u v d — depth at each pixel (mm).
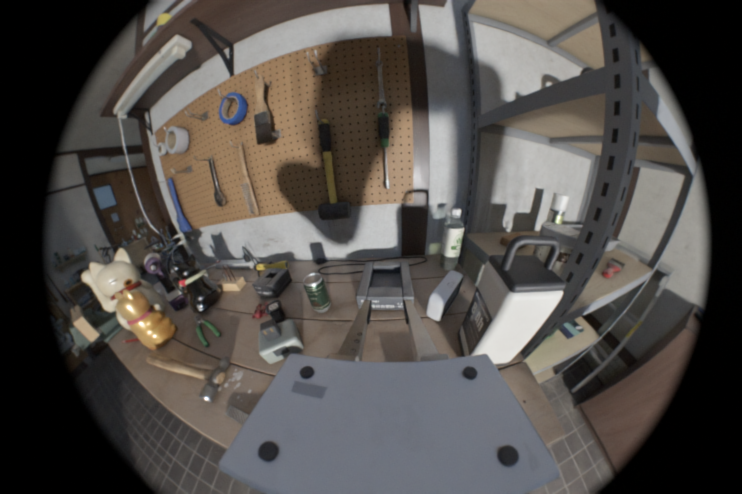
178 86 268
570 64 216
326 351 290
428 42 289
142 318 185
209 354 244
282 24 238
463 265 661
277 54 296
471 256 640
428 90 370
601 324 520
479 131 413
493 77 323
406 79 342
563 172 441
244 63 292
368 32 279
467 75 333
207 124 362
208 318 341
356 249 630
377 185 495
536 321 151
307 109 382
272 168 463
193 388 163
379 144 437
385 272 495
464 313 351
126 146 972
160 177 445
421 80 352
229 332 310
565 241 232
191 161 418
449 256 491
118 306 137
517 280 146
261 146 426
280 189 497
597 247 125
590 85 72
